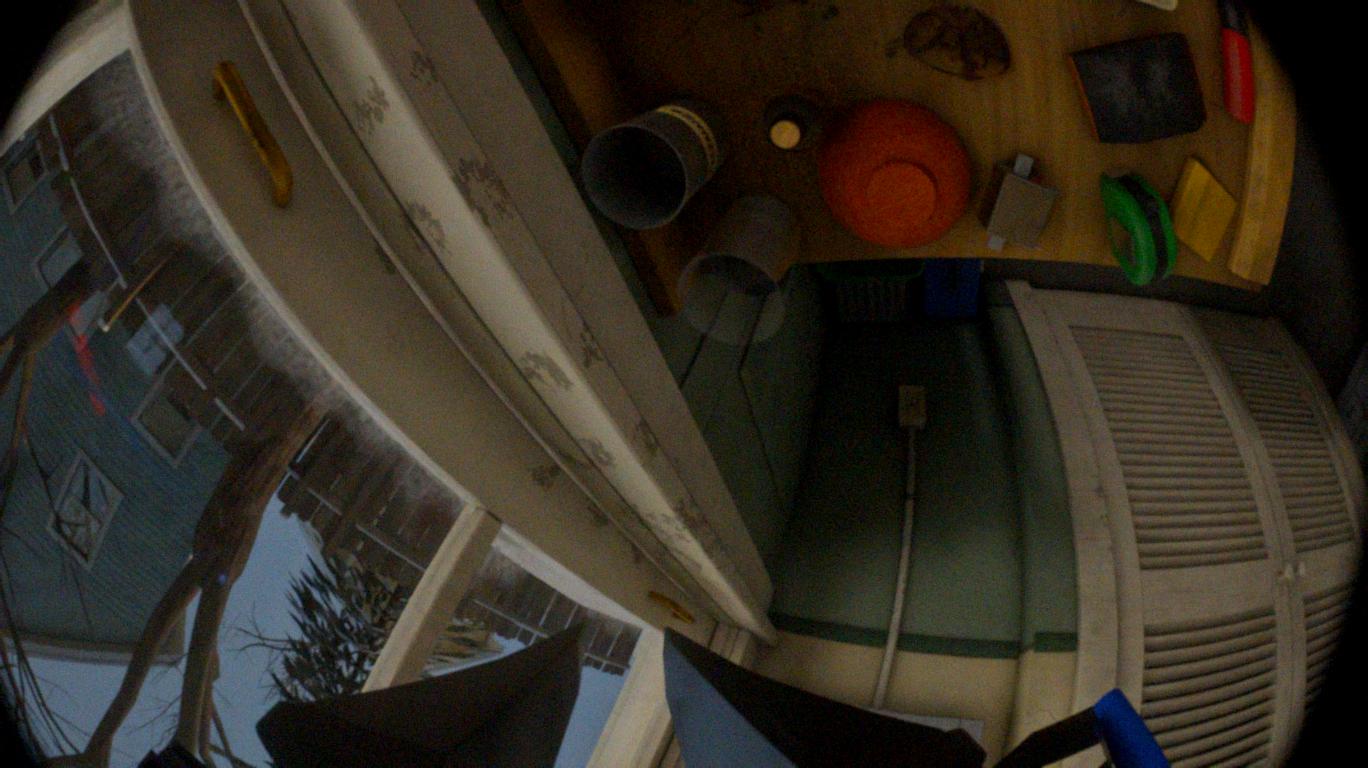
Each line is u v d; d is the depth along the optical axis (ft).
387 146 0.418
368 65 0.309
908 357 3.334
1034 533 1.717
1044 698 1.113
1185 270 0.417
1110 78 0.254
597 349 0.719
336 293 0.533
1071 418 1.934
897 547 2.318
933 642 1.794
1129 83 0.222
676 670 0.269
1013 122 0.527
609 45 0.763
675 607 1.381
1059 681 1.118
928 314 3.436
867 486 2.712
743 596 1.496
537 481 0.967
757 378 1.936
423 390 0.701
